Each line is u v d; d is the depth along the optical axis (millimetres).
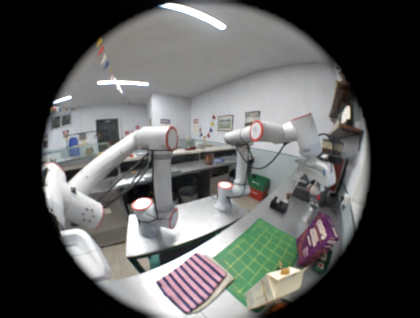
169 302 194
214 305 196
